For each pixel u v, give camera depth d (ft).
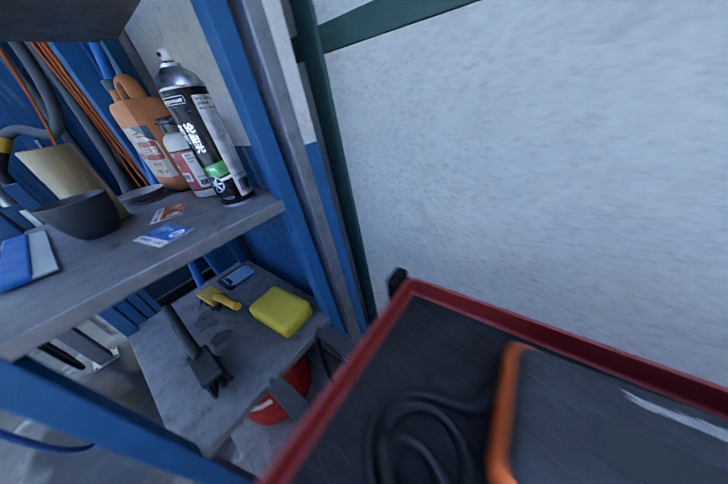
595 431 0.418
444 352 0.713
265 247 2.736
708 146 0.714
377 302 2.511
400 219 1.648
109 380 3.871
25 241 1.356
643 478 0.364
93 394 0.934
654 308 1.026
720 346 0.960
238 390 1.612
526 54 0.839
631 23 0.678
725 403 0.494
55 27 1.400
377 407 0.619
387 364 0.710
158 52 1.029
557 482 0.376
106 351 4.175
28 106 3.297
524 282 1.336
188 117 1.116
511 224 1.201
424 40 0.998
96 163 3.917
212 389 1.617
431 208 1.441
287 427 2.526
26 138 3.341
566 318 1.301
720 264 0.834
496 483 0.416
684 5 0.617
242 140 1.721
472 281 1.562
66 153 1.297
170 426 1.488
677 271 0.914
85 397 0.881
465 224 1.360
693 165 0.750
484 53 0.905
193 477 1.305
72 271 1.022
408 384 0.654
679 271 0.910
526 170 1.032
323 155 1.765
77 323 0.816
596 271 1.084
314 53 1.319
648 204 0.861
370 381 0.677
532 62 0.841
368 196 1.715
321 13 1.197
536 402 0.467
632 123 0.779
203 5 0.895
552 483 0.377
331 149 1.649
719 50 0.621
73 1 1.178
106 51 1.755
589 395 0.463
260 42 1.021
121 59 1.788
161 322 2.295
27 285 0.979
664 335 1.059
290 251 2.338
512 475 0.402
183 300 2.526
